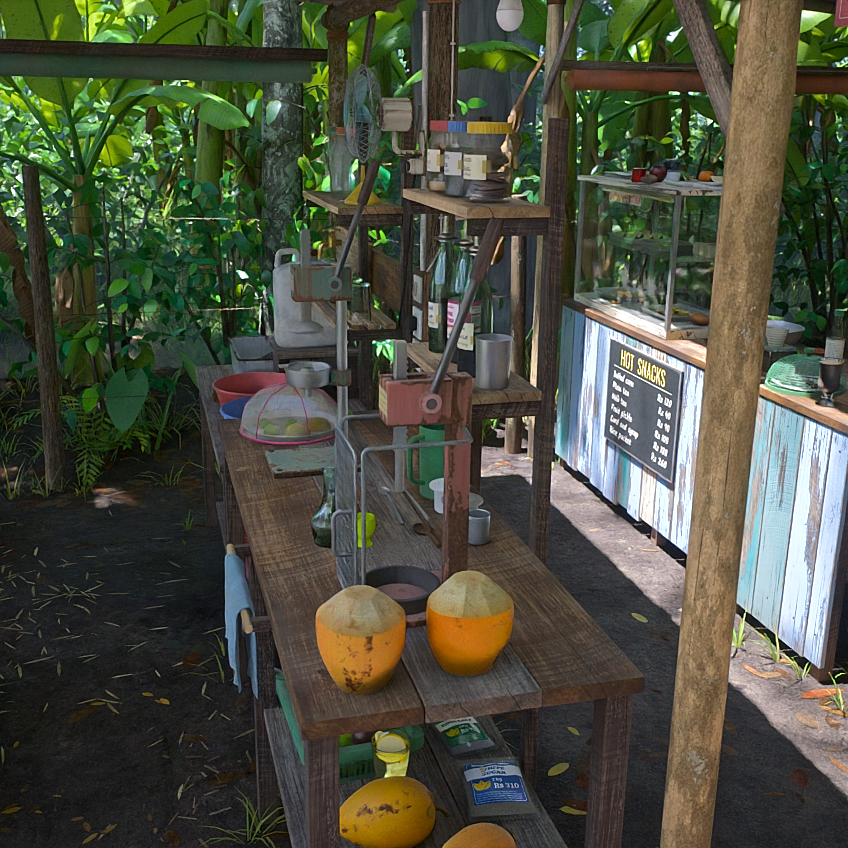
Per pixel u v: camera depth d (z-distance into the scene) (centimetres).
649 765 288.2
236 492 252.9
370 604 159.2
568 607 192.8
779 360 347.1
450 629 163.1
